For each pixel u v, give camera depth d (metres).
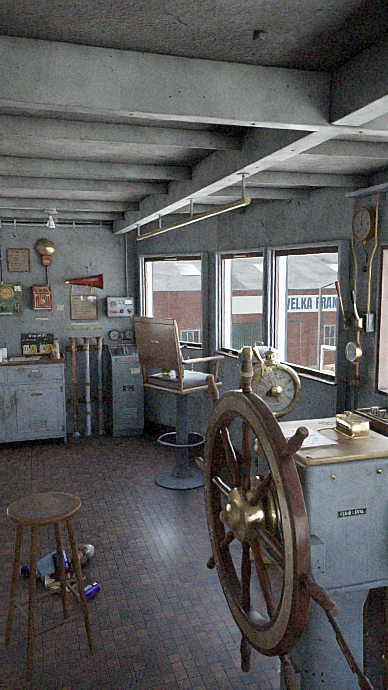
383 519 1.715
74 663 2.548
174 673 2.479
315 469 1.624
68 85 1.448
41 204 4.343
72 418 6.187
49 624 2.828
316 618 1.794
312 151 2.454
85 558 3.354
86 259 6.022
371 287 3.437
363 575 1.718
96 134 2.179
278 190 3.853
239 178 2.594
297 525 1.407
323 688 1.815
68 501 2.585
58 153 2.730
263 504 1.751
